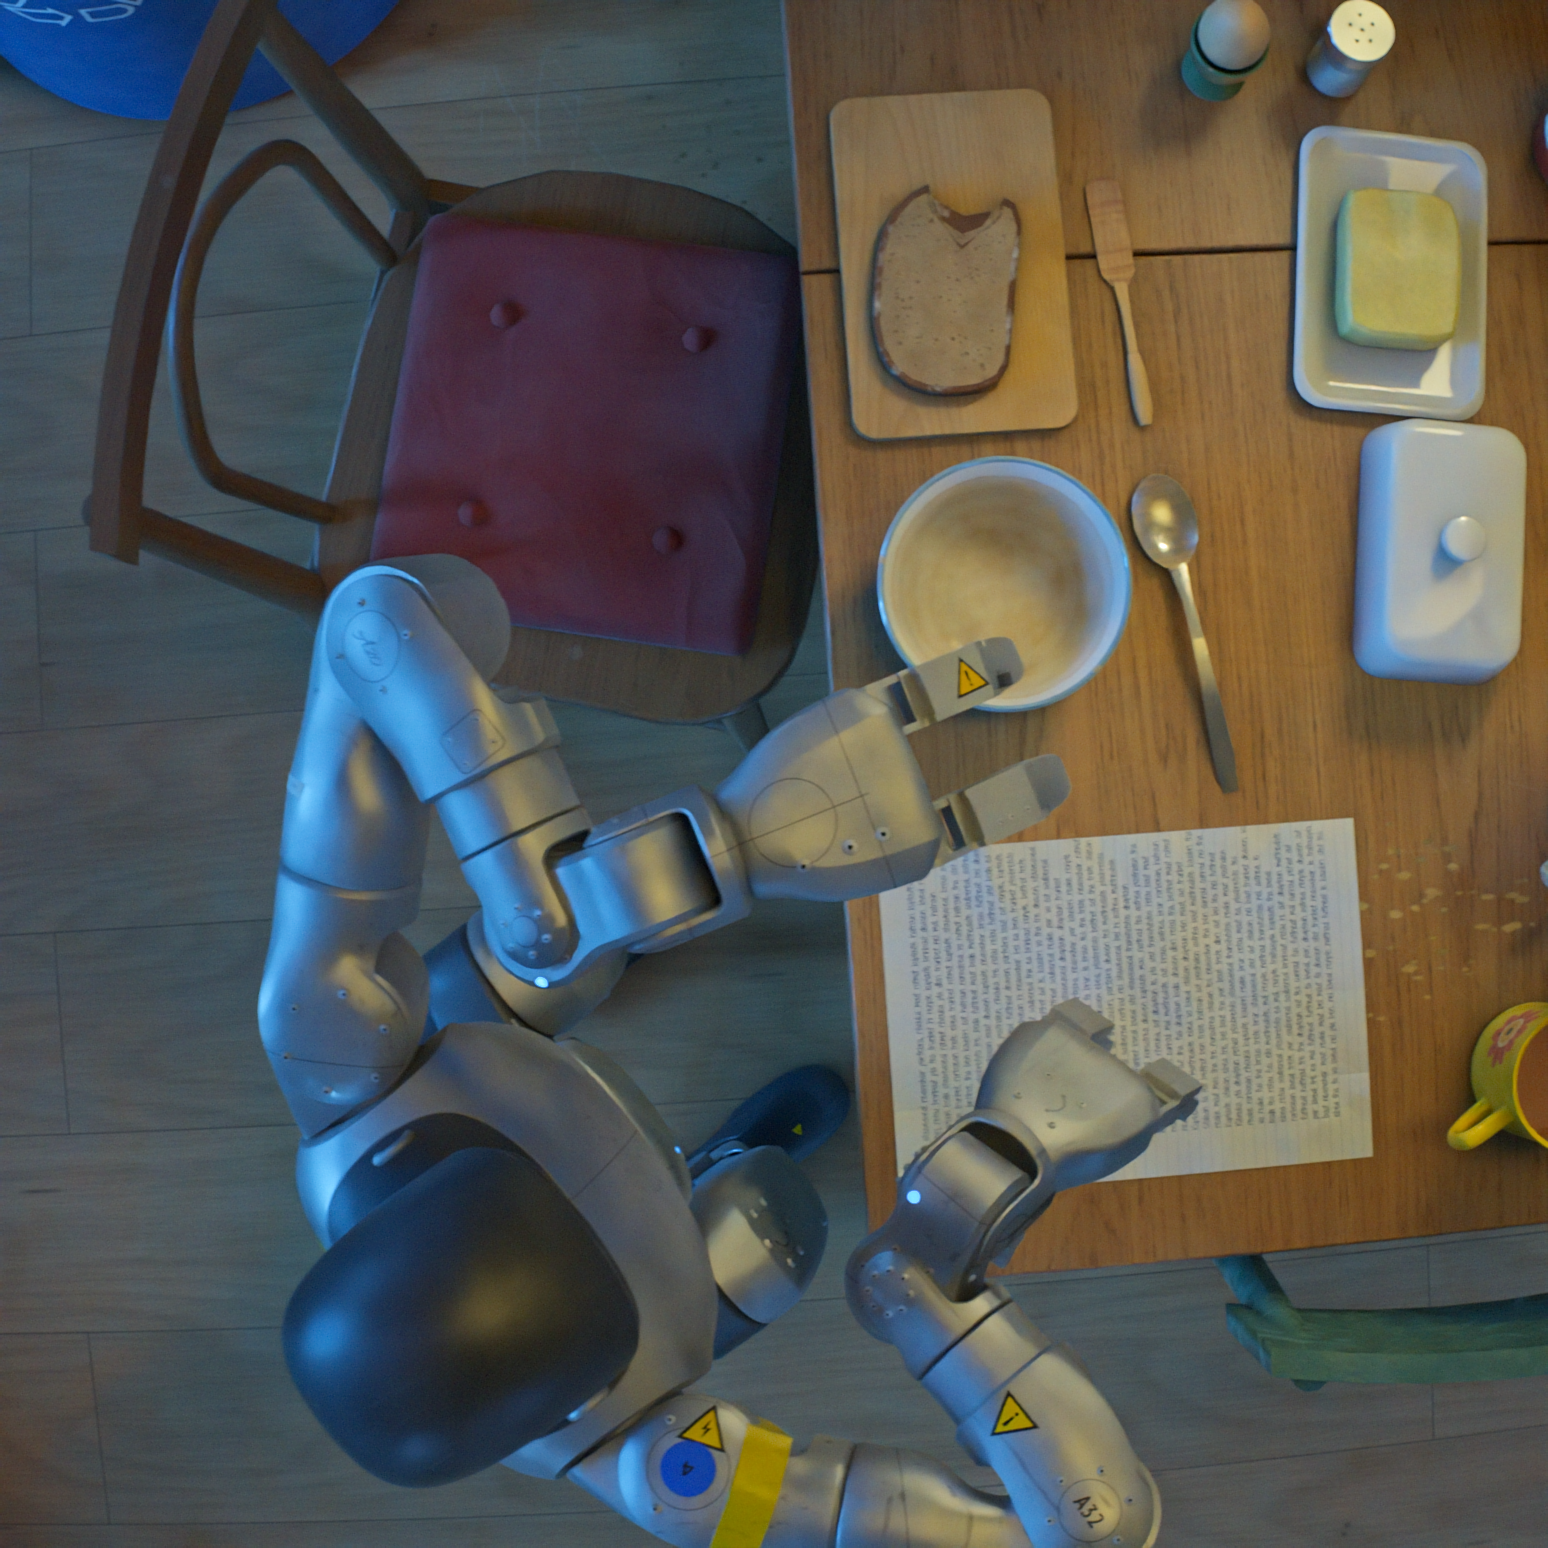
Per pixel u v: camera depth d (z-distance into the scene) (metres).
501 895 1.015
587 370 1.738
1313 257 1.462
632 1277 1.083
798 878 1.005
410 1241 0.891
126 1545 2.179
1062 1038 1.177
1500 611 1.405
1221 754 1.454
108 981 2.201
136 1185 2.193
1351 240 1.430
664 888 0.994
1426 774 1.459
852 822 1.004
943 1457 2.184
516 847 1.011
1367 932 1.455
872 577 1.463
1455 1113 1.450
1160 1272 2.191
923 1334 1.083
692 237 1.770
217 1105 2.196
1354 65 1.404
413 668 1.011
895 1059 1.451
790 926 2.203
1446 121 1.476
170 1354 2.186
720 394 1.740
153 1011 2.200
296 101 2.235
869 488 1.466
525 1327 0.883
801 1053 2.199
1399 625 1.404
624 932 0.996
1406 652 1.405
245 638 2.214
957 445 1.467
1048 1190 1.111
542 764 1.023
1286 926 1.454
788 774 1.003
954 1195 1.080
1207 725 1.451
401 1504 2.181
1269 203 1.473
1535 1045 1.439
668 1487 1.060
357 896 1.056
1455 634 1.404
